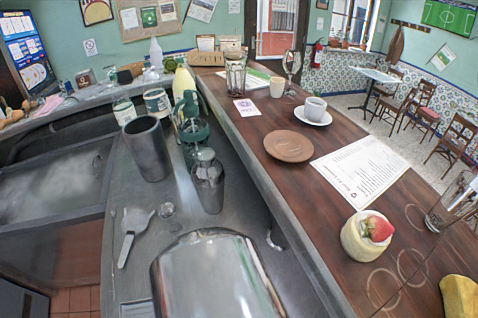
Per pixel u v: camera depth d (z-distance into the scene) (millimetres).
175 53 2037
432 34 1802
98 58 1728
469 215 841
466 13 1097
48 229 502
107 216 508
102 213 547
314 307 317
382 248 200
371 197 308
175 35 1900
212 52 966
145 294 348
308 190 335
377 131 2353
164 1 1603
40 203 554
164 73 937
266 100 637
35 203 551
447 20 1430
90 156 778
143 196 572
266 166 389
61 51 1487
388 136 2255
